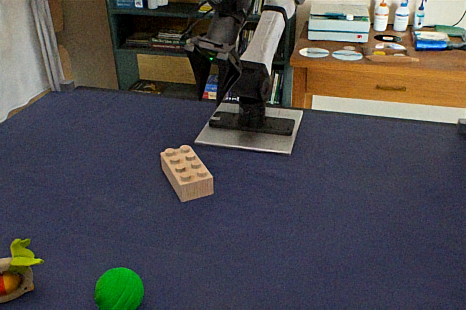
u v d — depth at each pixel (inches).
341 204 32.99
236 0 31.94
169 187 34.86
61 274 27.15
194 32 95.24
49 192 34.33
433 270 27.38
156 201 33.34
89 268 27.57
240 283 26.52
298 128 43.16
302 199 33.52
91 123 44.13
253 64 39.12
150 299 25.51
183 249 28.98
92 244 29.39
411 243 29.42
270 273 27.19
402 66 66.47
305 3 87.57
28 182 35.47
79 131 42.72
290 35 83.35
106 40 101.04
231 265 27.76
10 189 34.67
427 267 27.59
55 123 44.14
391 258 28.25
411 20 84.87
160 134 42.18
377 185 35.04
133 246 29.22
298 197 33.73
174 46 90.23
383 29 82.44
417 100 68.69
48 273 27.22
